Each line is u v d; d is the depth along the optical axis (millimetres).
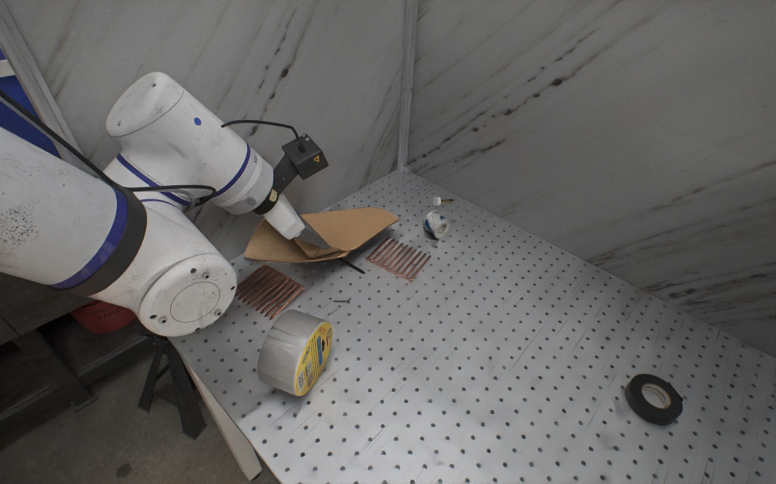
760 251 631
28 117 330
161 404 1378
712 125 599
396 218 883
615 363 667
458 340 689
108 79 518
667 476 539
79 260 324
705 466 550
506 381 634
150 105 449
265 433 560
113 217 341
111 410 1356
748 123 570
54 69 475
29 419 1323
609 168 730
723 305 705
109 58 509
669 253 727
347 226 845
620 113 676
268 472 1232
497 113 833
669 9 572
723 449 568
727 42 546
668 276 747
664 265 743
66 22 463
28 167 288
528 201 880
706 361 677
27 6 434
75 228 314
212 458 1256
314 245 797
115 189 370
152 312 387
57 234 305
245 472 1150
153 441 1287
